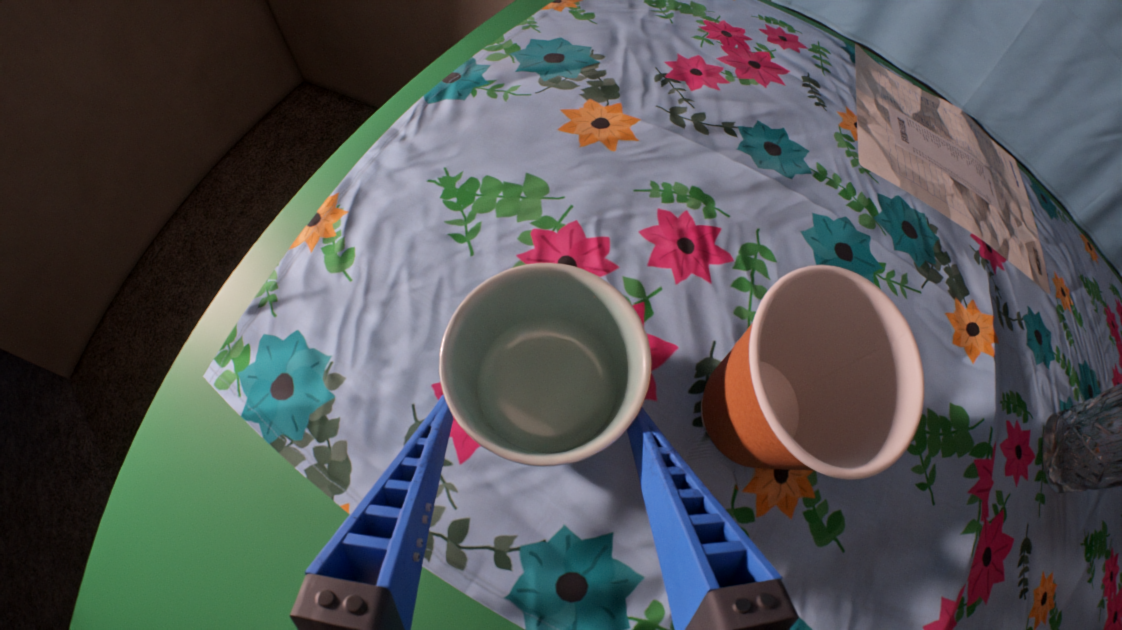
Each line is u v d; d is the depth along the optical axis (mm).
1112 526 162
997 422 193
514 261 244
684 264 247
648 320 232
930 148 310
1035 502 184
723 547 100
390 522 102
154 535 170
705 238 254
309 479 194
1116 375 224
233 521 181
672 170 274
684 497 120
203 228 1251
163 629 146
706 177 273
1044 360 230
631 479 197
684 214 261
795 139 295
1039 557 167
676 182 270
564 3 359
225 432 200
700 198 266
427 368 219
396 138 281
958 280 254
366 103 1477
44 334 827
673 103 301
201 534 175
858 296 150
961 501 182
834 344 175
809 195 270
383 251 245
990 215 285
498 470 201
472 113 291
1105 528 163
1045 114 265
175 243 1227
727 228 258
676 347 224
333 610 71
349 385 214
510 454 149
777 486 199
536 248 248
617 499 193
